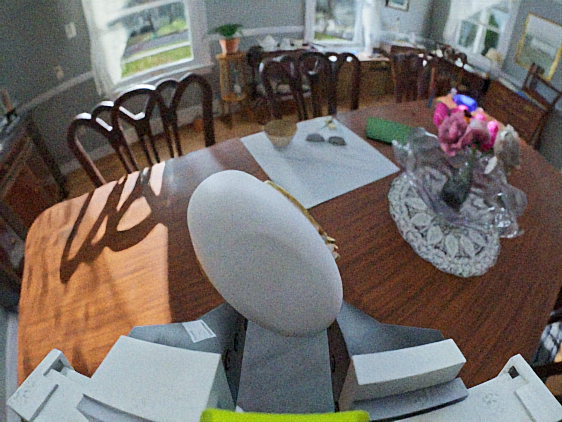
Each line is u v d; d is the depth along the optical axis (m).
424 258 0.494
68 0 1.004
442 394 0.051
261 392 0.328
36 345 0.315
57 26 1.096
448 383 0.055
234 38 1.865
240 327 0.098
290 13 2.094
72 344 0.341
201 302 0.439
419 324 0.396
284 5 2.001
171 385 0.052
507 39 1.846
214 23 1.865
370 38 2.484
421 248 0.513
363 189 0.647
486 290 0.424
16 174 0.966
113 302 0.421
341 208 0.601
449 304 0.415
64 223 0.563
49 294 0.408
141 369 0.055
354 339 0.074
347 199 0.622
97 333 0.370
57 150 1.814
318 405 0.311
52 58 1.252
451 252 0.501
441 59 2.668
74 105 1.667
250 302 0.071
